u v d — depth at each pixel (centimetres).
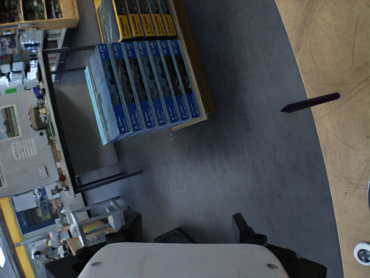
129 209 361.8
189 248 13.3
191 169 203.6
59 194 663.0
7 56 455.7
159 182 256.9
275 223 143.9
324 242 118.5
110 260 11.6
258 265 11.3
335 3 24.7
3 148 270.8
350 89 26.0
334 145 29.2
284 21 30.5
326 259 118.9
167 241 232.8
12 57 461.2
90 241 393.0
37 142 294.0
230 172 166.7
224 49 145.5
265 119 134.1
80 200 663.8
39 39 413.1
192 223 222.7
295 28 29.6
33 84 699.6
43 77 240.4
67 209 641.7
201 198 201.6
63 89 319.8
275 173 136.6
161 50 148.7
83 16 349.5
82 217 659.1
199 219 211.6
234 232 19.4
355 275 29.4
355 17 23.4
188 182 211.8
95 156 331.4
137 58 139.5
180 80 152.9
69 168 247.6
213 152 176.3
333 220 112.3
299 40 29.6
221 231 189.9
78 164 318.0
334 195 30.5
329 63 27.3
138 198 318.7
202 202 201.8
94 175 499.6
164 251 12.8
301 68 30.5
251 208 157.9
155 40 147.3
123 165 335.1
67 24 371.1
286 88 119.1
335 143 29.0
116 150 344.7
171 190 239.9
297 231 131.7
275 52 118.8
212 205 191.7
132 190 329.8
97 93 145.1
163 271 10.5
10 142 276.0
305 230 127.1
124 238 16.1
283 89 120.6
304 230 127.7
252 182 152.4
